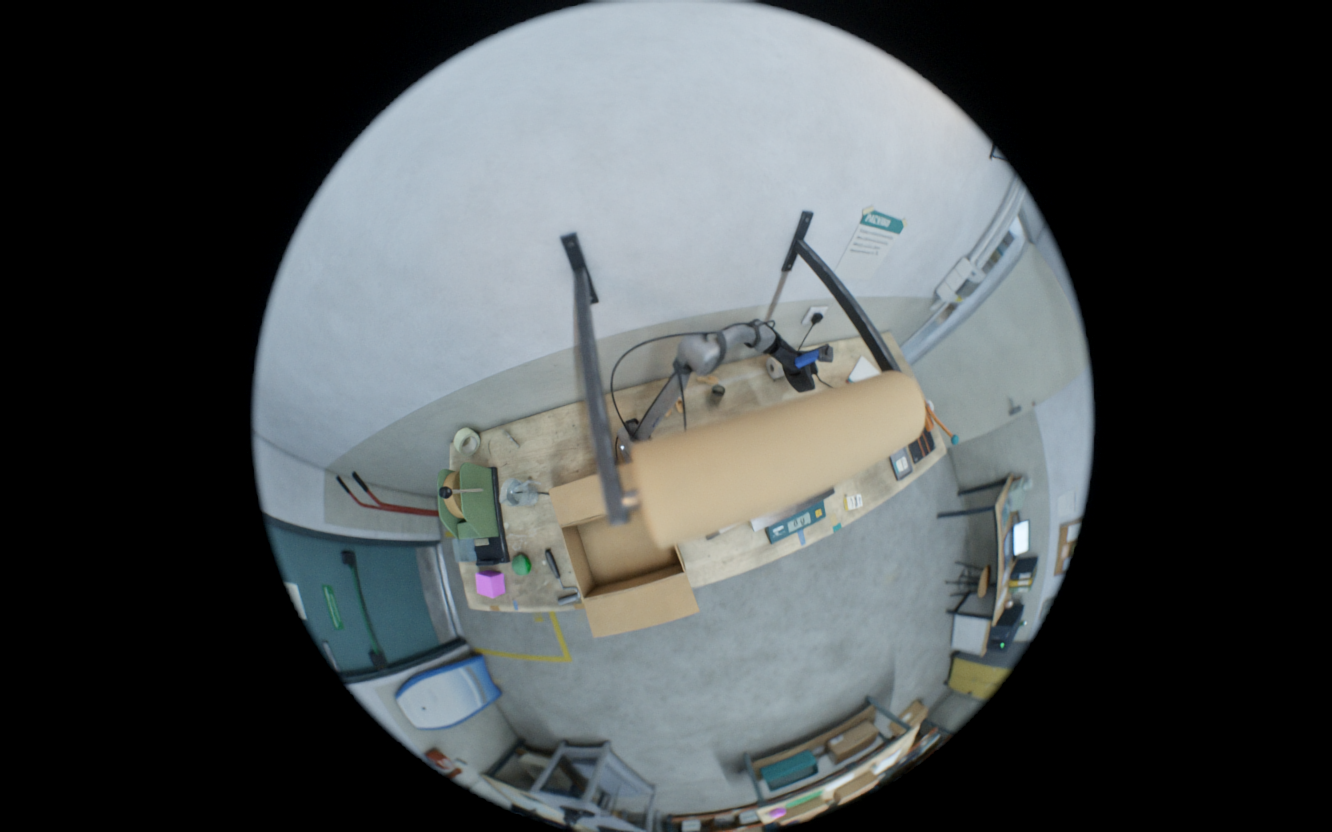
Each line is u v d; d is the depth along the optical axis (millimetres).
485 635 1202
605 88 126
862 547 1428
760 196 345
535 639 1243
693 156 261
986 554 931
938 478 1545
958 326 1194
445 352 457
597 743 840
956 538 1297
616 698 1079
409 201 139
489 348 516
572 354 654
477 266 320
